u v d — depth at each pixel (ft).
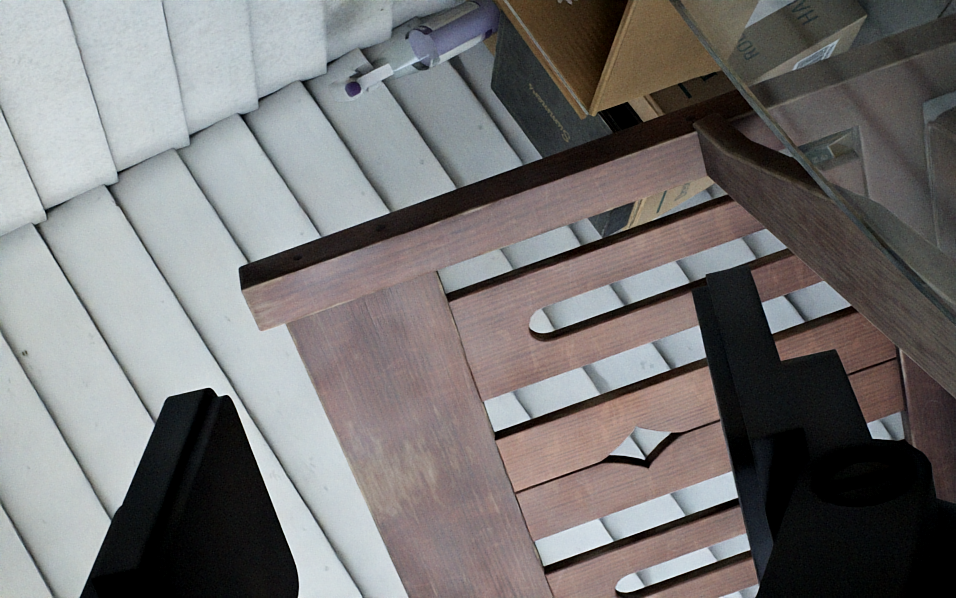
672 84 5.453
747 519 0.488
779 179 3.323
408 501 4.256
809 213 3.245
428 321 3.901
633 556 4.533
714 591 4.686
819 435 0.510
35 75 5.786
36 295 6.595
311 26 6.661
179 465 0.556
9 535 6.209
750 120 3.709
